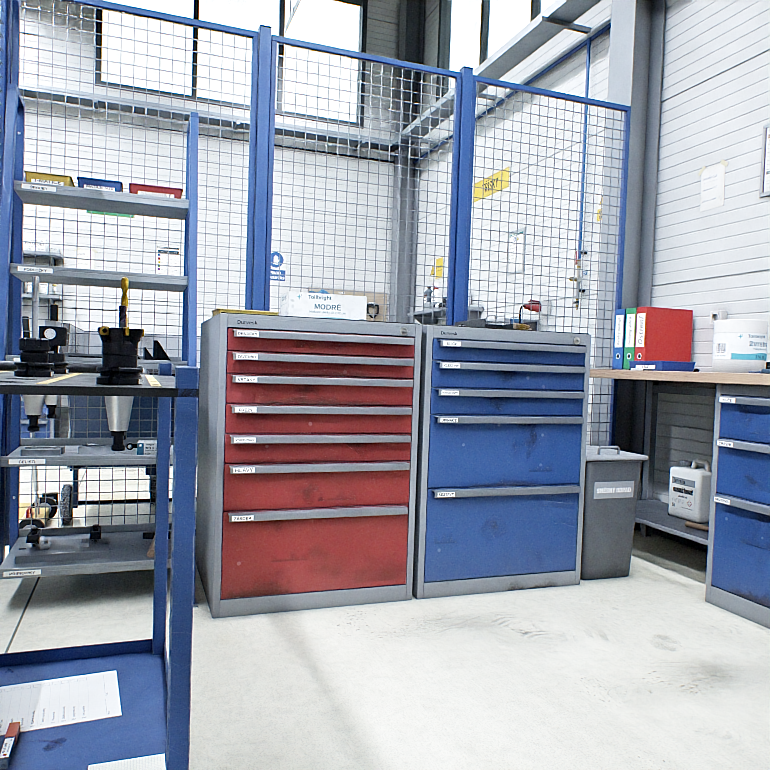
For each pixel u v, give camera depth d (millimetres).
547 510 2702
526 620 2353
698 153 3463
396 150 6945
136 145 6163
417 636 2180
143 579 2648
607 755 1538
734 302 3237
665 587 2774
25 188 2429
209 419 2478
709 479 3072
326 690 1798
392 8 6928
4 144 2391
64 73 5936
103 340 974
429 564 2536
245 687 1799
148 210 2679
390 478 2466
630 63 3647
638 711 1744
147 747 1248
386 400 2446
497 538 2630
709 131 3399
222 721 1626
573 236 4444
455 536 2567
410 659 2007
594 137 4258
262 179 2954
